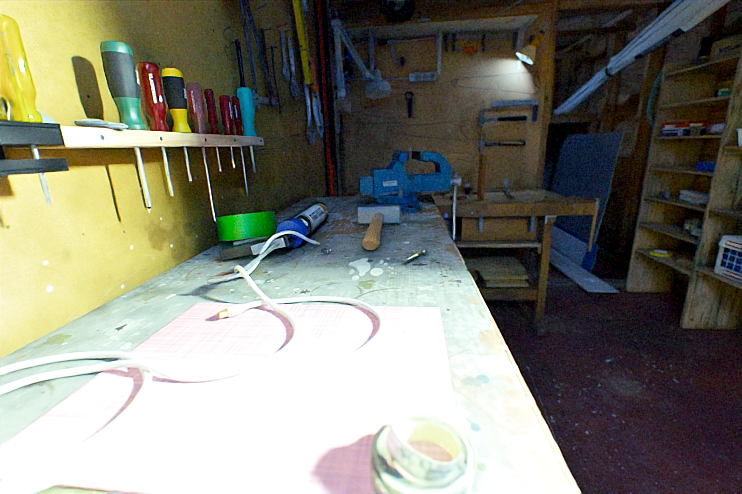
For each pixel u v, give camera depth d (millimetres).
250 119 758
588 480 1225
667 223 2516
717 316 2122
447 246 653
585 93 3215
